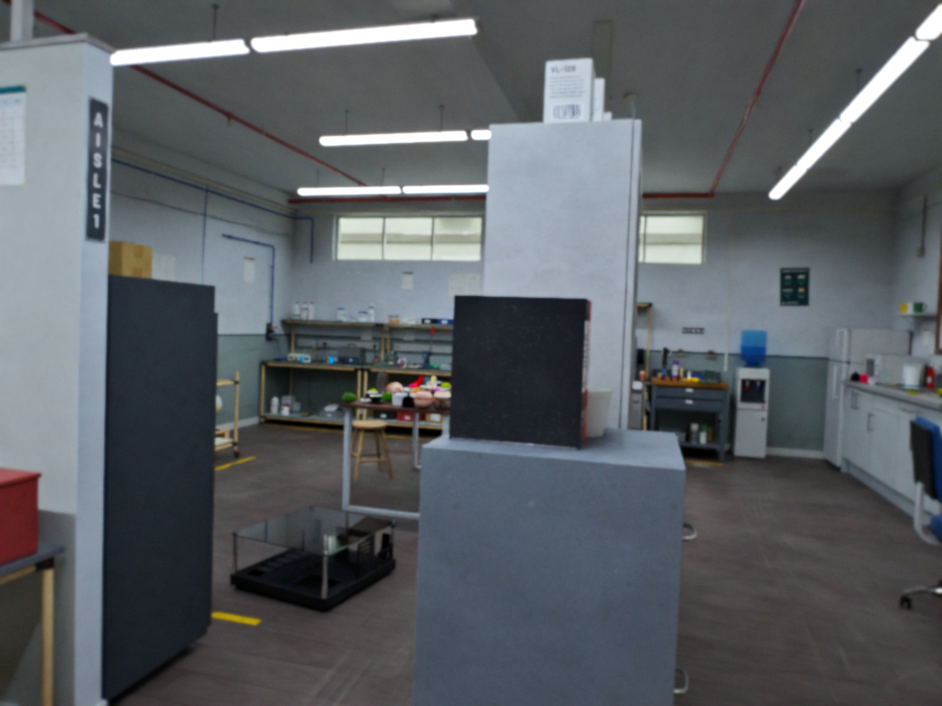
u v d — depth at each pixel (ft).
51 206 6.330
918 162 19.018
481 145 19.165
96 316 6.465
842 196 23.154
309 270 28.596
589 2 10.516
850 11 10.422
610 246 5.647
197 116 17.331
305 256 28.631
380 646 8.677
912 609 10.458
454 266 26.899
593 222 5.680
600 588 4.173
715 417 24.128
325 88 14.905
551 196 5.768
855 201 23.051
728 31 11.317
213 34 12.224
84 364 6.350
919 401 15.129
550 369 4.564
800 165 17.032
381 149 20.022
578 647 4.217
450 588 4.432
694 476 19.796
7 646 6.602
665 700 4.083
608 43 11.103
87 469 6.439
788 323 23.705
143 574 7.331
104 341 6.576
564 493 4.219
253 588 10.112
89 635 6.541
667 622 4.070
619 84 13.988
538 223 5.803
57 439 6.372
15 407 6.501
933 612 10.363
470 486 4.380
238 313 25.111
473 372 4.707
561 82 5.943
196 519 8.185
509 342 4.634
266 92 15.303
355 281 28.047
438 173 22.937
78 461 6.330
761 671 8.368
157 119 17.713
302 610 9.662
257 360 26.493
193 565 8.165
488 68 12.069
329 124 17.648
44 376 6.397
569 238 5.736
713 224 24.291
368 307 27.918
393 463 20.059
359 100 15.639
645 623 4.105
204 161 22.384
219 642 8.602
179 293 7.706
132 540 7.149
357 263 28.005
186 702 7.224
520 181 5.836
